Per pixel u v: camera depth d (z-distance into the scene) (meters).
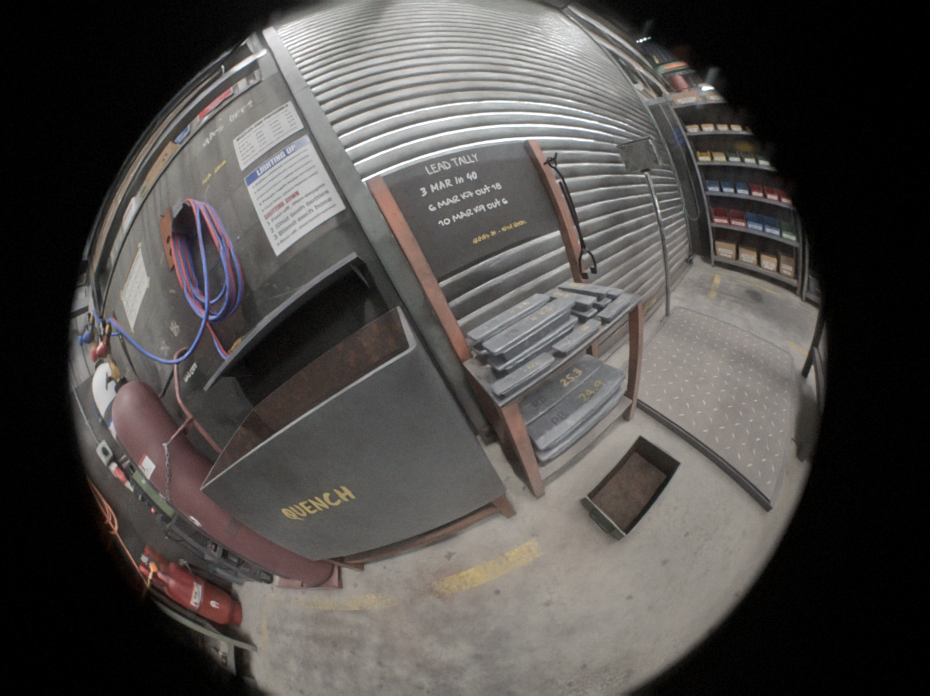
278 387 0.712
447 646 0.263
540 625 0.256
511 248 0.716
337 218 0.571
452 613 0.385
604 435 0.722
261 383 0.681
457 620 0.356
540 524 0.576
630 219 0.798
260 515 0.336
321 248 0.595
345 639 0.280
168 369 0.454
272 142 0.336
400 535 0.483
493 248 0.545
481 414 0.912
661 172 0.710
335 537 0.428
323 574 0.541
